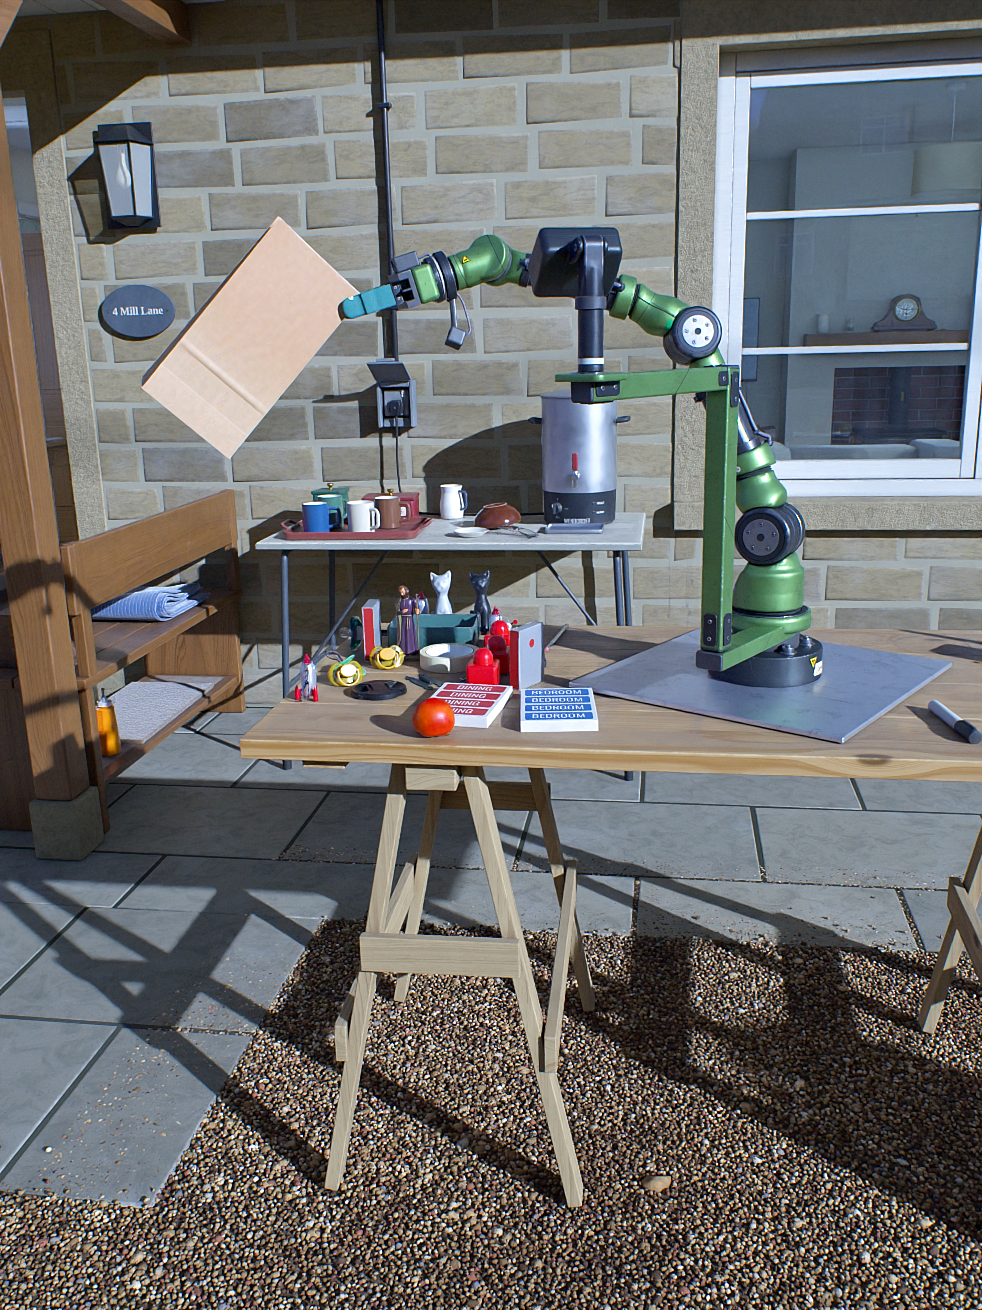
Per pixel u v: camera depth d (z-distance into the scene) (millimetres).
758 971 2333
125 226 3717
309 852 2937
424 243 3610
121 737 3370
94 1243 1674
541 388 3674
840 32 3274
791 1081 1989
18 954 2472
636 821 3072
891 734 1481
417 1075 2029
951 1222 1672
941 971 2072
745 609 1675
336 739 1515
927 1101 1928
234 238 3699
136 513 4001
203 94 3593
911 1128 1871
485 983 2322
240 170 3639
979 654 1836
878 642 1922
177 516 3458
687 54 3349
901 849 2866
